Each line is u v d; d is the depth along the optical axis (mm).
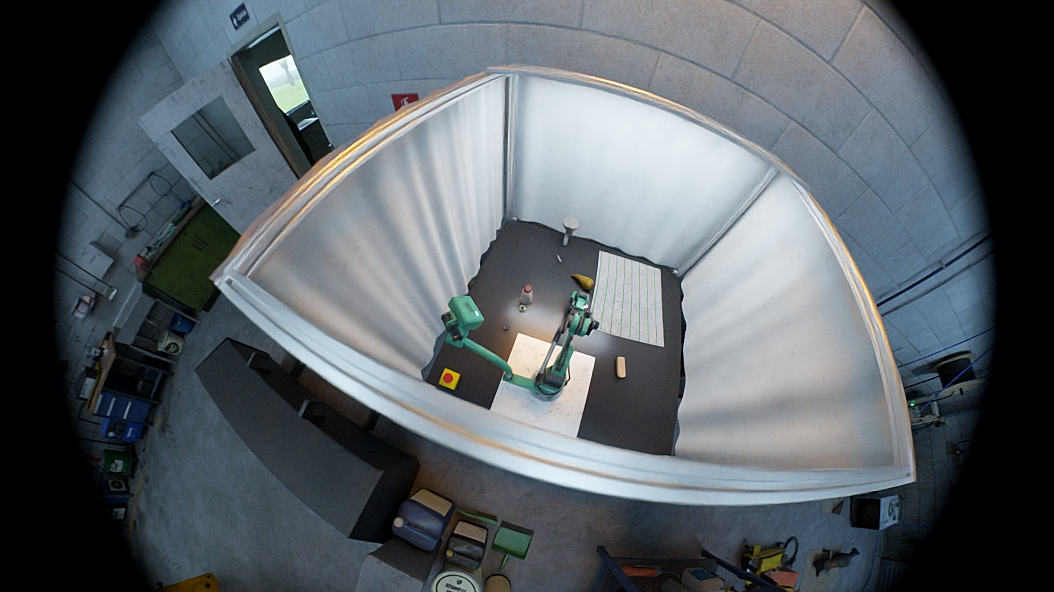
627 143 822
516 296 1145
